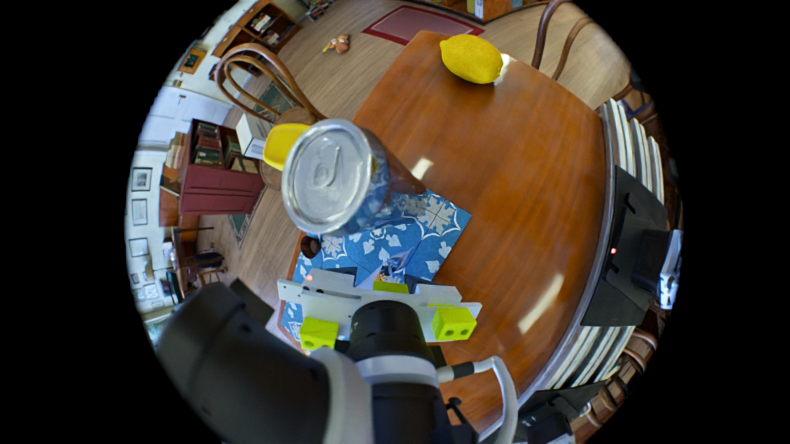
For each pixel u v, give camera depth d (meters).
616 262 0.127
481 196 0.227
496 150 0.217
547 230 0.204
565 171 0.190
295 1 0.823
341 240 0.279
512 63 0.192
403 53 0.237
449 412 0.254
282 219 1.271
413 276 0.231
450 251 0.241
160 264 1.490
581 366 0.159
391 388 0.065
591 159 0.173
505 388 0.066
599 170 0.170
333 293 0.137
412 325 0.115
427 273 0.248
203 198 0.824
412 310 0.134
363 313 0.122
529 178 0.207
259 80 1.403
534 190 0.207
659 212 0.088
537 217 0.208
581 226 0.188
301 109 0.634
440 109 0.231
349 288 0.146
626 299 0.123
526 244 0.214
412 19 0.890
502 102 0.207
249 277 1.490
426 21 0.866
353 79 1.053
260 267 1.406
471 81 0.198
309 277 0.145
